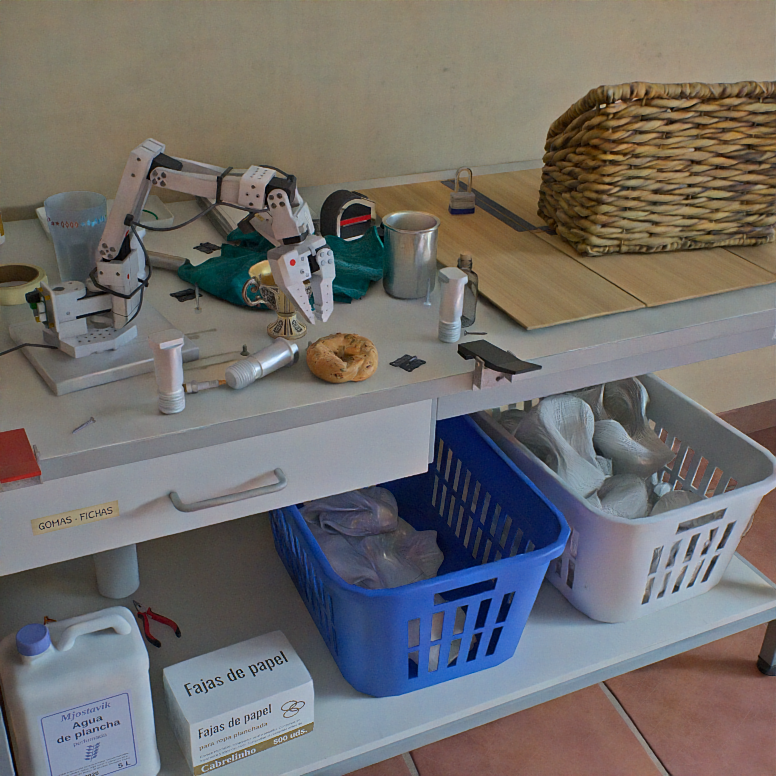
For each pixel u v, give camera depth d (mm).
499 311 1429
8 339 1308
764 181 1577
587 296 1452
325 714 1642
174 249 1589
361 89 1868
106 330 1266
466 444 1931
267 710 1536
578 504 1712
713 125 1512
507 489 1806
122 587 1853
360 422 1260
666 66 2140
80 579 1907
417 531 1969
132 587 1870
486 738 1865
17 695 1340
